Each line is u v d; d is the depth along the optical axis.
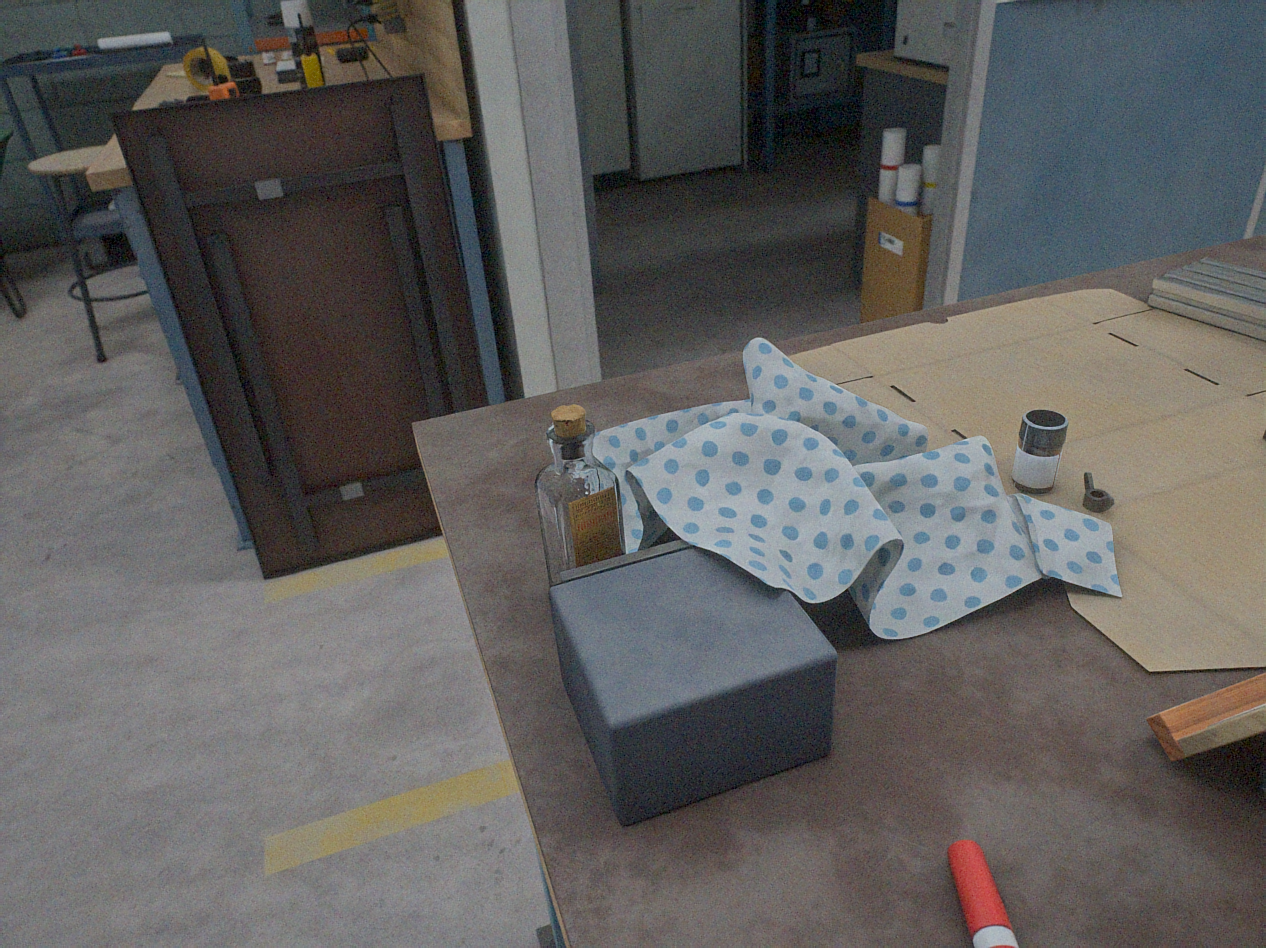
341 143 1.701
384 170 1.714
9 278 3.480
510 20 1.694
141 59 3.541
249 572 1.982
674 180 4.475
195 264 1.665
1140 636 0.530
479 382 1.957
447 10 1.669
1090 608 0.553
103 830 1.432
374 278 1.809
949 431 0.741
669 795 0.446
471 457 0.766
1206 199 2.500
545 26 1.716
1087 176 2.324
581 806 0.461
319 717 1.603
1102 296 0.948
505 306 2.053
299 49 2.101
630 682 0.430
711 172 4.553
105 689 1.702
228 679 1.702
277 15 3.486
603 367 2.730
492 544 0.658
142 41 3.831
